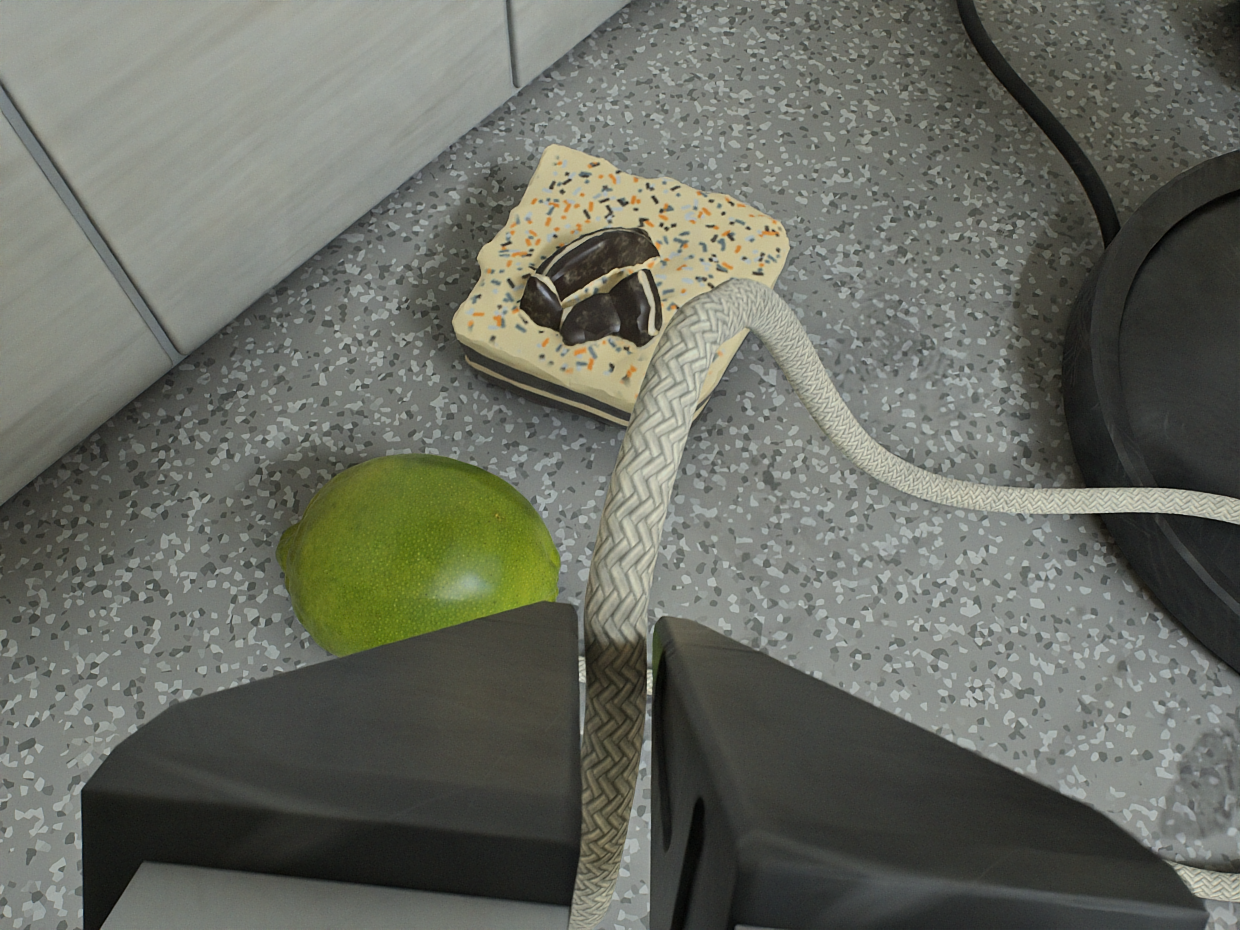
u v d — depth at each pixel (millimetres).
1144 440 298
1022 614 292
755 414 318
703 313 118
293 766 57
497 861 55
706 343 116
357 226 346
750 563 297
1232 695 284
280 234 316
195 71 255
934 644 288
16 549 291
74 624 282
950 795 67
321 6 274
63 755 267
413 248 342
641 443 108
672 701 92
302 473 305
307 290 334
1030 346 333
